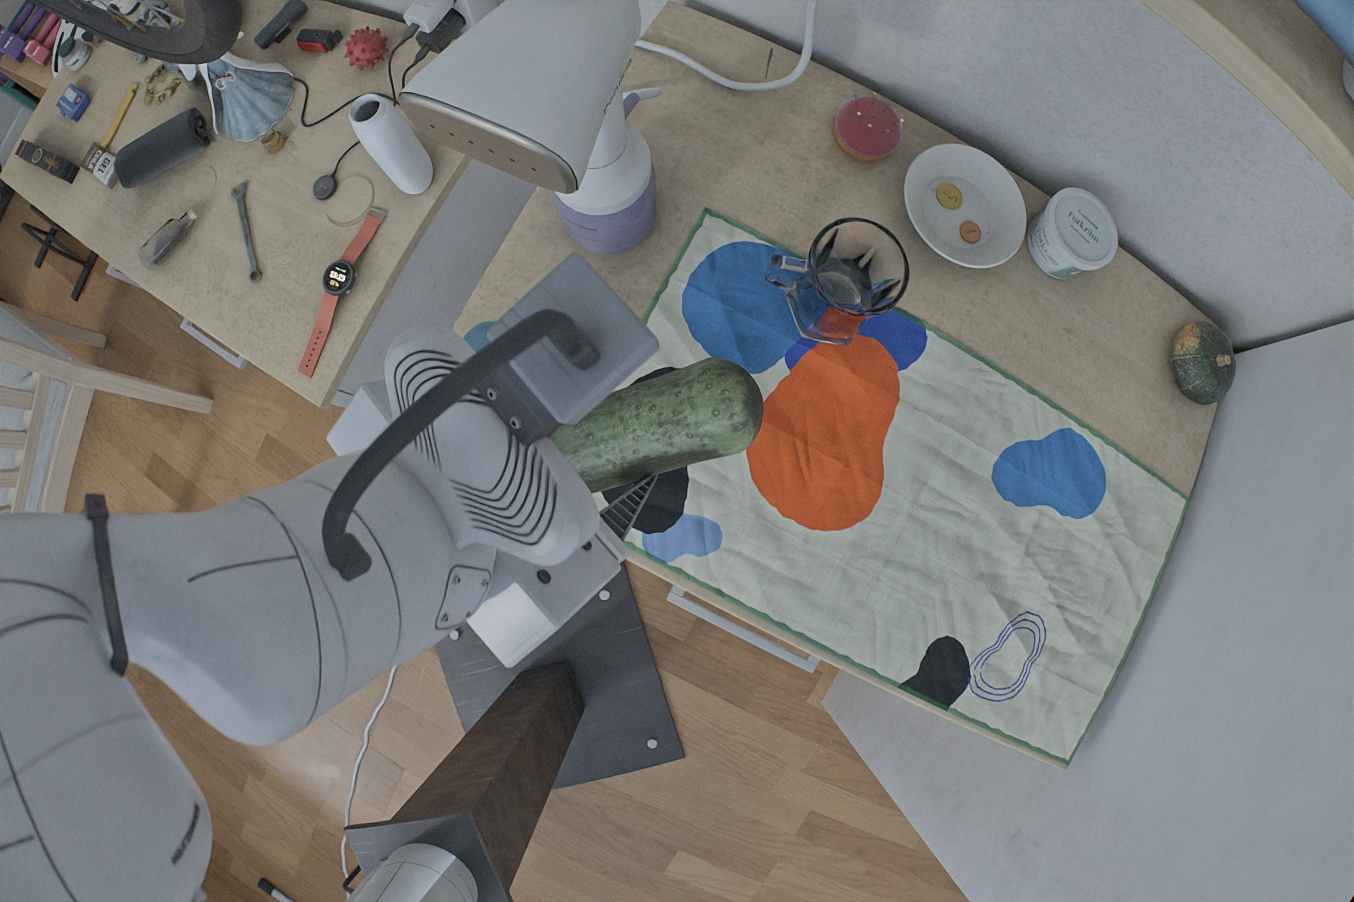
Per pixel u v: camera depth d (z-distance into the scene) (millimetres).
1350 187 173
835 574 525
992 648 521
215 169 796
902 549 527
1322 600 334
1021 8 388
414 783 1305
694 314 539
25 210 1405
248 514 174
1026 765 606
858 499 530
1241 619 416
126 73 813
